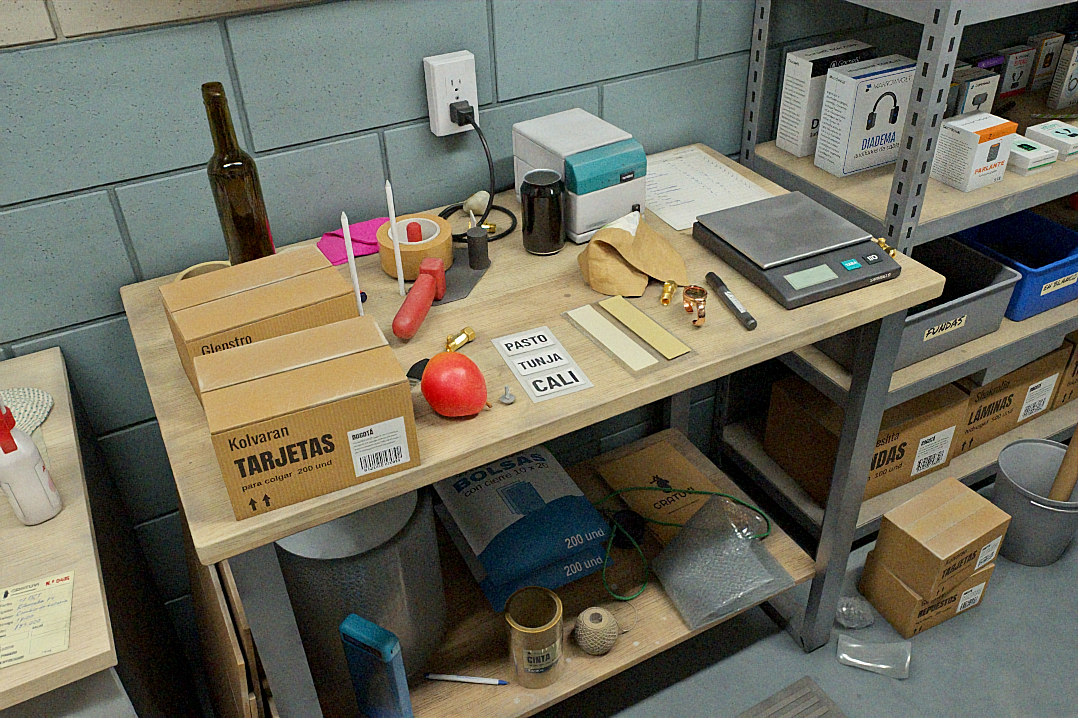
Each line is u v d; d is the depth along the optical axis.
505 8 1.423
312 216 1.446
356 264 1.386
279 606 1.060
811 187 1.651
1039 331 1.878
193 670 1.811
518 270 1.357
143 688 1.045
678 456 1.935
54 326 1.342
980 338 1.861
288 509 0.960
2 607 0.953
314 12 1.291
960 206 1.554
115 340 1.396
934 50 1.330
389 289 1.323
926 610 1.787
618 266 1.279
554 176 1.369
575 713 1.706
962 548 1.697
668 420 2.023
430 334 1.223
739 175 1.606
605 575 1.691
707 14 1.605
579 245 1.415
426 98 1.437
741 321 1.217
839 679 1.749
